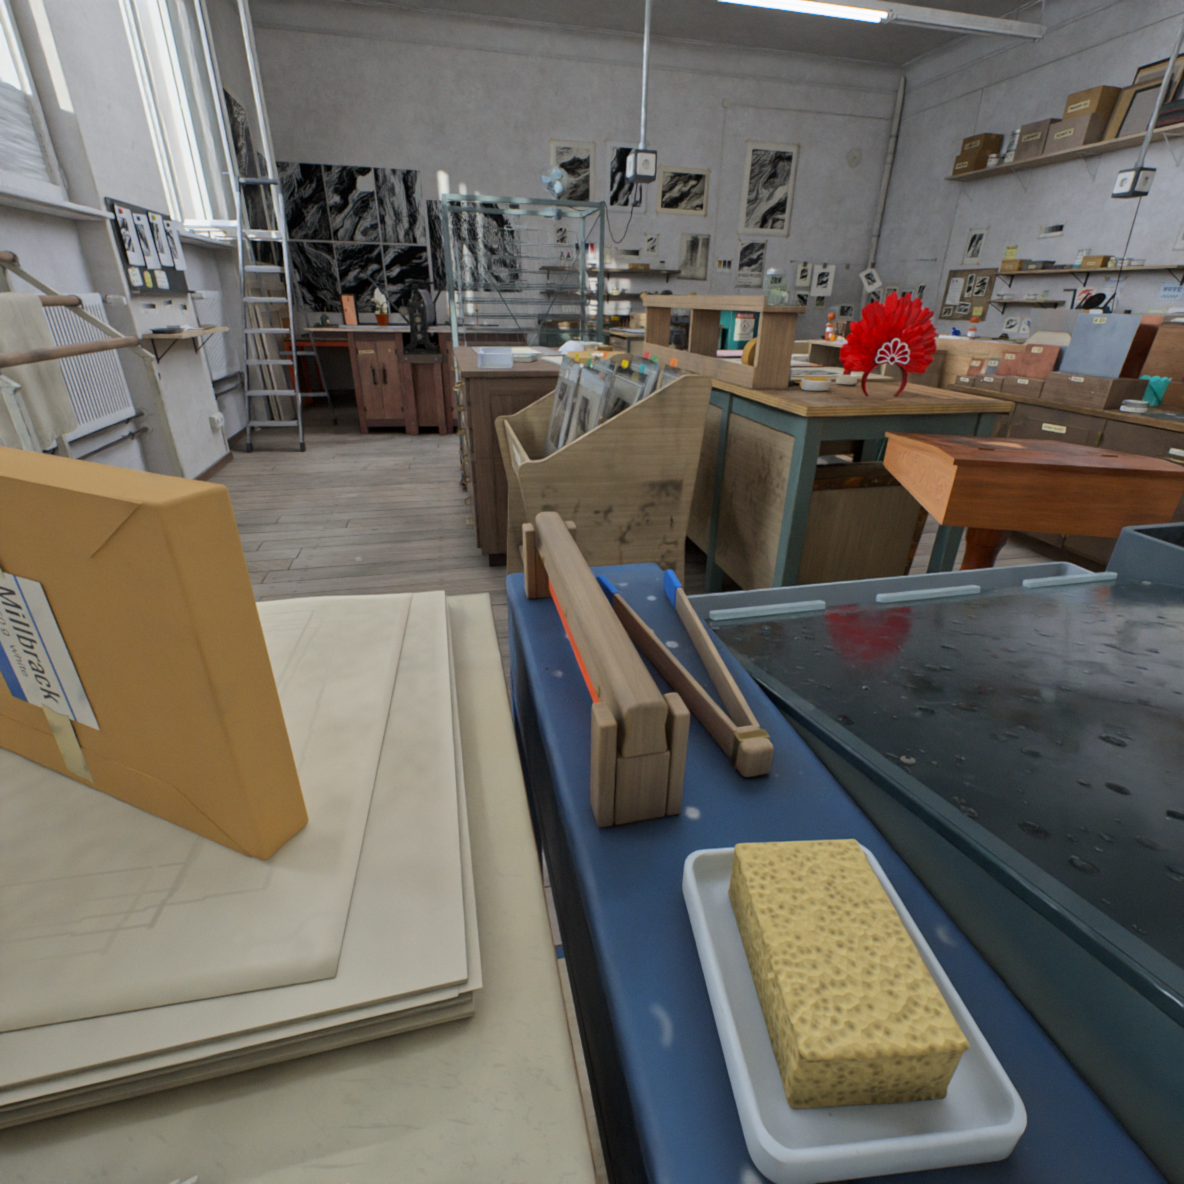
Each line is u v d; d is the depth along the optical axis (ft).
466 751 1.379
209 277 16.695
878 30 22.115
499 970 0.933
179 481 0.853
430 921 0.940
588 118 24.144
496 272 13.578
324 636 1.700
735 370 7.473
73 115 10.027
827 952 0.815
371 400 18.448
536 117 23.742
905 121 26.346
